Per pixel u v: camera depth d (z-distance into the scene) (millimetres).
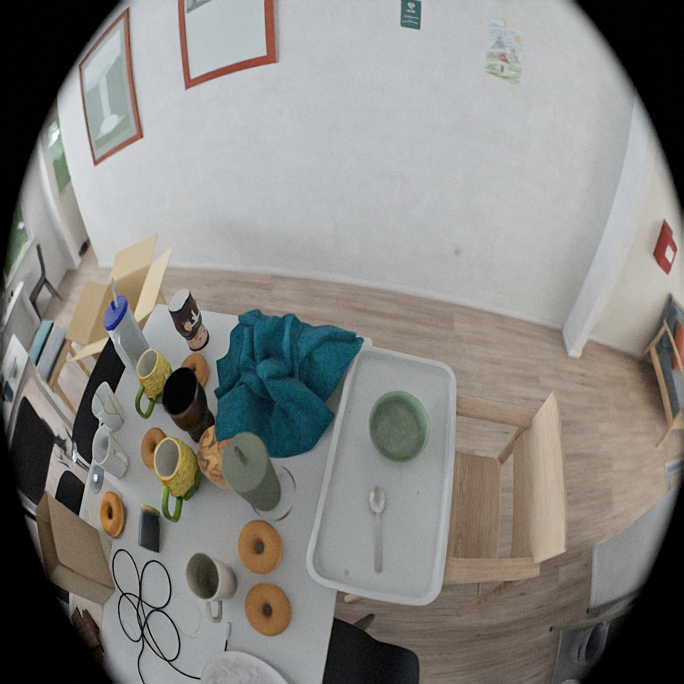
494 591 584
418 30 894
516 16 654
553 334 1776
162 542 470
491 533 659
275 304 1904
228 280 2047
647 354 1567
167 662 308
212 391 685
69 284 2294
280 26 955
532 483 530
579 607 763
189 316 675
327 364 643
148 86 1100
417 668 323
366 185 1517
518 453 642
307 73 1134
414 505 512
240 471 437
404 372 670
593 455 1247
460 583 1023
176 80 1116
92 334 1206
